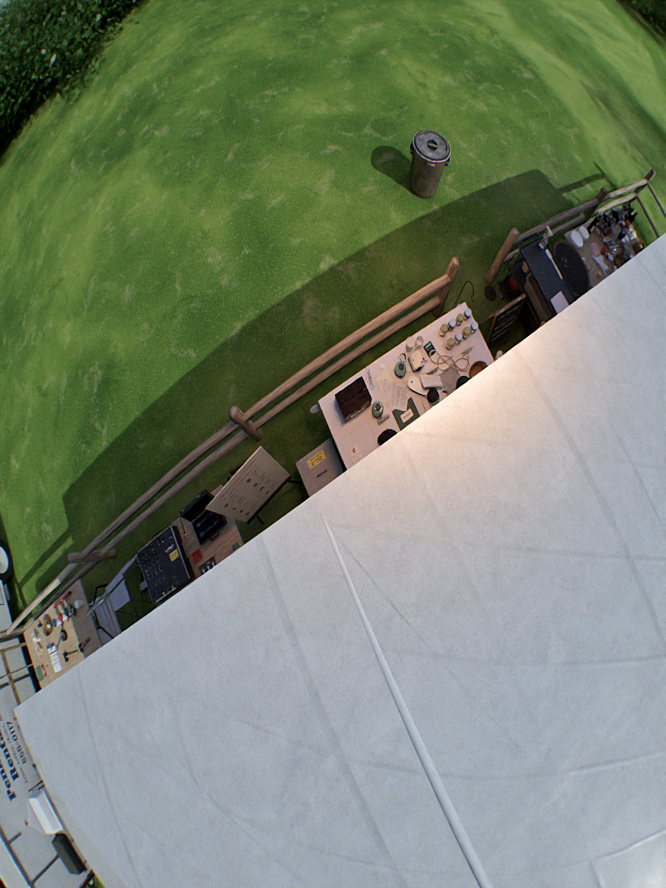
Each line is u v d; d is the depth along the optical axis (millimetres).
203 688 1407
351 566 1487
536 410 1568
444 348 3487
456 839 1023
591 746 1015
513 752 1100
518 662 1227
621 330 1622
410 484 1562
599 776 949
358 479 1610
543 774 1030
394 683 1297
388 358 3474
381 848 1067
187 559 3228
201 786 1245
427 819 1081
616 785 903
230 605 1517
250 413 3407
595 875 753
